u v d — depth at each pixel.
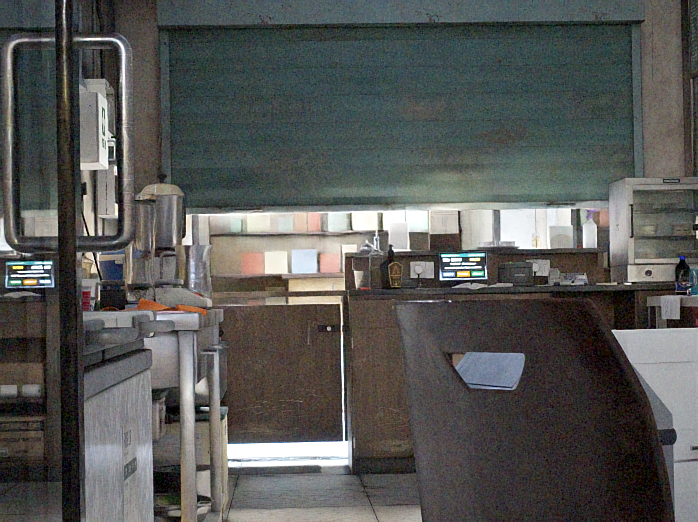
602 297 8.486
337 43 8.637
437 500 1.876
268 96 8.599
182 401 3.756
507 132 8.639
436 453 1.859
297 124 8.592
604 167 8.647
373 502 6.791
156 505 4.730
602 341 1.610
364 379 7.876
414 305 1.784
